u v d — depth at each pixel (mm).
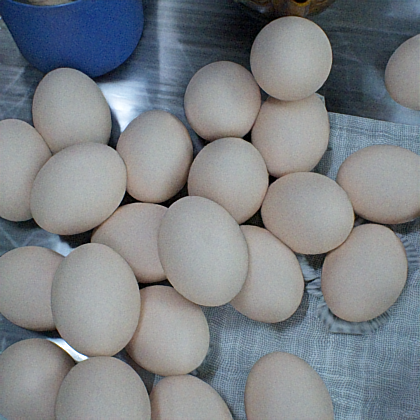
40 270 368
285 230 374
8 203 389
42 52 409
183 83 443
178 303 364
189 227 343
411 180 380
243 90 391
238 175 369
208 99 387
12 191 385
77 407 316
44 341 364
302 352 398
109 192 371
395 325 401
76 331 338
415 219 418
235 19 455
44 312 366
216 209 352
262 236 378
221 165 369
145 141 386
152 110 406
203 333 362
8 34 453
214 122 388
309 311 404
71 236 417
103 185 368
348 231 373
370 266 367
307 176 379
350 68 446
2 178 383
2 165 382
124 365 337
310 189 370
